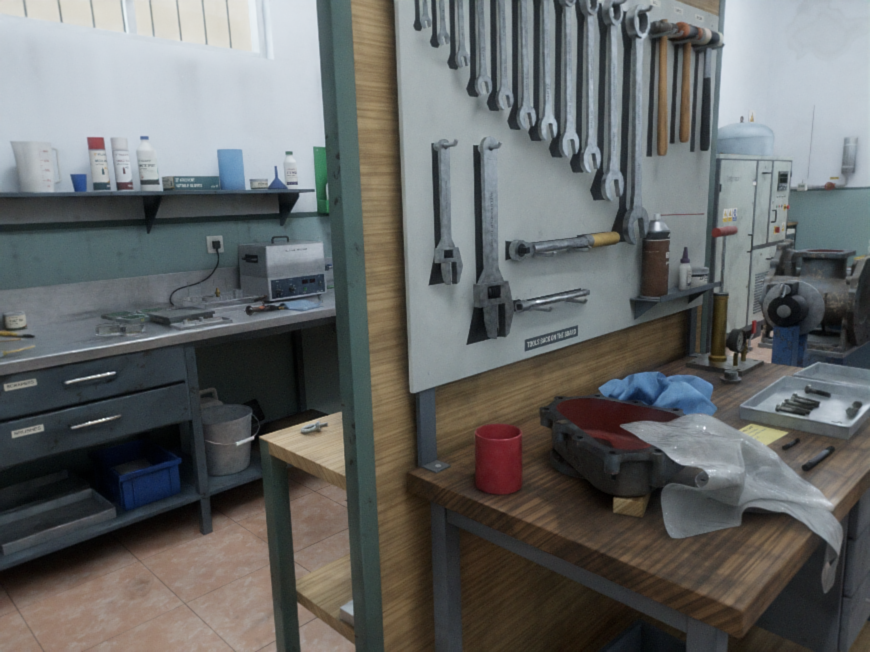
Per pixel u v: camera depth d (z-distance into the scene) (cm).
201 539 269.8
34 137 270.5
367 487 116.7
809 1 746.1
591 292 154.7
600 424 127.2
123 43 289.5
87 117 283.0
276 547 141.1
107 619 220.7
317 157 363.1
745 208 541.8
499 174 126.9
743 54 731.5
